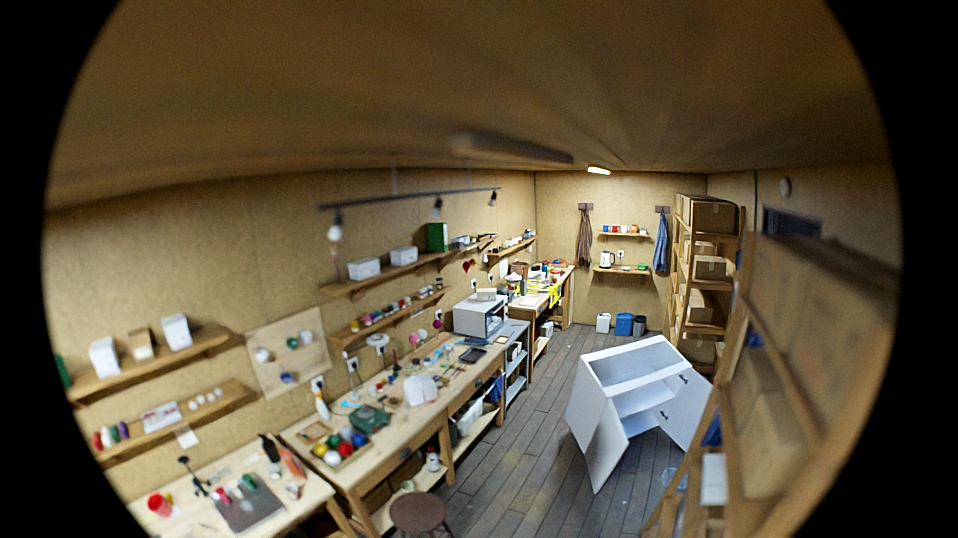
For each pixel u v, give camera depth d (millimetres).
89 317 548
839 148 391
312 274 1685
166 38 114
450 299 2935
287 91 330
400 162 1785
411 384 1793
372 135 777
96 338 567
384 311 2060
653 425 2233
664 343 2300
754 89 273
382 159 1489
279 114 425
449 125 737
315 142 752
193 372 1013
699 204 2202
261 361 1302
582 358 2210
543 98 510
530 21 223
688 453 1067
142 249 817
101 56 80
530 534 1479
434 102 506
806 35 107
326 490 1037
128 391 668
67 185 275
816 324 363
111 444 463
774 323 581
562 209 4566
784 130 427
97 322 583
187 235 1027
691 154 1252
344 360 1891
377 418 1580
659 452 1993
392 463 1416
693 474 915
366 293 2059
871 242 407
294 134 603
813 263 435
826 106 214
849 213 536
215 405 973
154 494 544
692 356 2403
